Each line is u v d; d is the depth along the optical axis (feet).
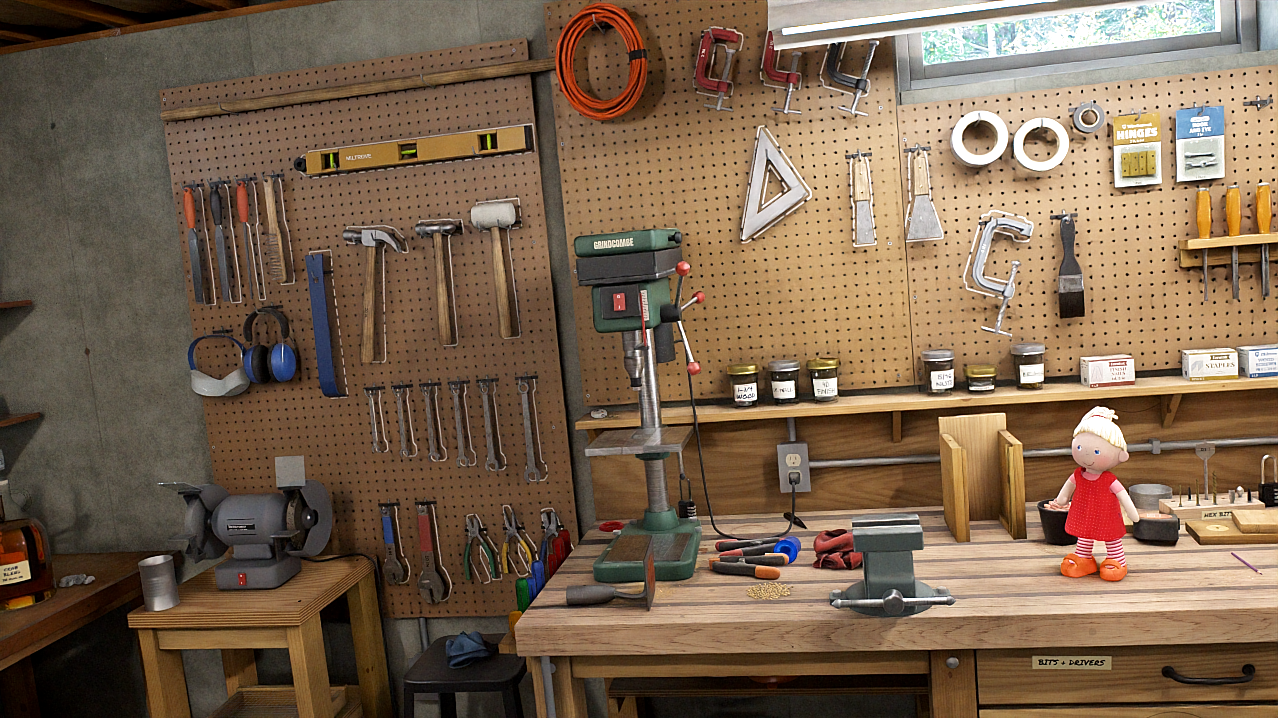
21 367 9.185
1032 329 7.458
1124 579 5.901
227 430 8.785
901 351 7.653
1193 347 7.269
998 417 7.179
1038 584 5.960
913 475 7.765
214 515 8.047
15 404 9.248
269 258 8.503
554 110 7.899
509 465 8.347
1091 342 7.394
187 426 8.945
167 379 8.921
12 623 7.417
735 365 7.821
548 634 6.078
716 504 8.078
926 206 7.357
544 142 8.029
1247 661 5.524
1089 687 5.700
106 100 8.683
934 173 7.444
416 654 8.767
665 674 6.184
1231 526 6.442
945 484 7.185
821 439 7.858
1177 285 7.236
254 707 8.495
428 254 8.240
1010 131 7.310
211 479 8.969
